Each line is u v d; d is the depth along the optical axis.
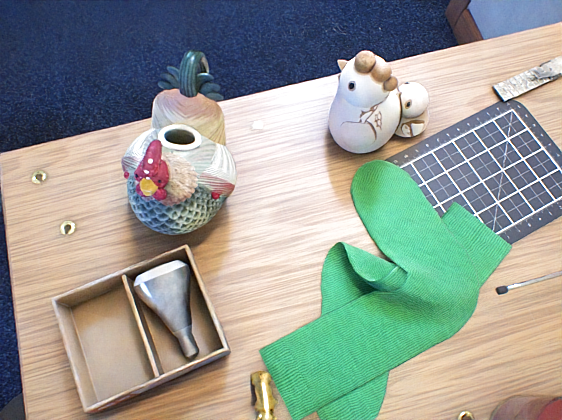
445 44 1.465
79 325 0.456
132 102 1.392
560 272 0.438
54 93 1.399
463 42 1.439
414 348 0.452
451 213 0.492
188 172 0.416
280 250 0.485
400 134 0.513
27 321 0.460
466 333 0.461
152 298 0.425
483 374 0.449
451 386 0.446
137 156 0.433
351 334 0.453
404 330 0.457
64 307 0.448
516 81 0.543
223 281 0.474
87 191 0.502
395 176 0.504
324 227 0.493
